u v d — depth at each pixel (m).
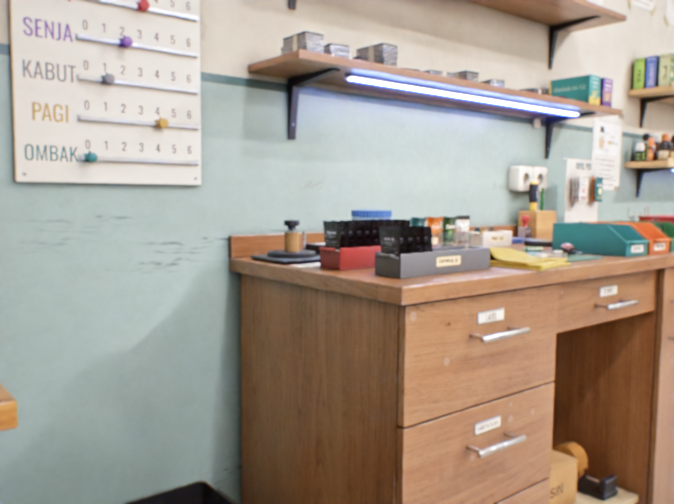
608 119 2.396
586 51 2.269
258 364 1.368
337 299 1.144
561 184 2.229
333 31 1.550
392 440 1.047
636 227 1.702
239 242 1.407
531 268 1.222
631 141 2.522
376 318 1.064
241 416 1.436
